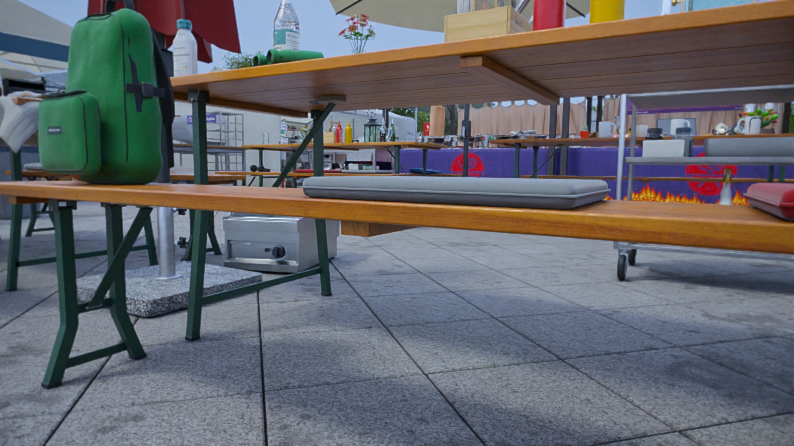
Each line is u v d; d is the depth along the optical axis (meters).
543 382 1.247
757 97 2.283
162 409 1.086
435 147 5.085
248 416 1.061
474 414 1.079
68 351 1.209
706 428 1.031
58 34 7.394
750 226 0.449
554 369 1.330
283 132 5.671
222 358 1.381
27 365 1.316
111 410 1.079
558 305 1.965
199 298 1.523
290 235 2.444
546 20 1.079
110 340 1.514
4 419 1.034
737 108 8.888
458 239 3.806
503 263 2.838
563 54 0.982
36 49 6.883
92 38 1.127
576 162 7.721
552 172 7.728
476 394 1.176
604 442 0.980
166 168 2.022
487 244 3.564
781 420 1.068
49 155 1.112
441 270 2.626
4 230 4.022
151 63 1.150
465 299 2.049
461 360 1.384
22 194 1.131
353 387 1.205
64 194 1.040
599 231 0.514
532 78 1.240
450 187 0.607
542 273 2.575
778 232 0.439
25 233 3.860
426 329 1.649
